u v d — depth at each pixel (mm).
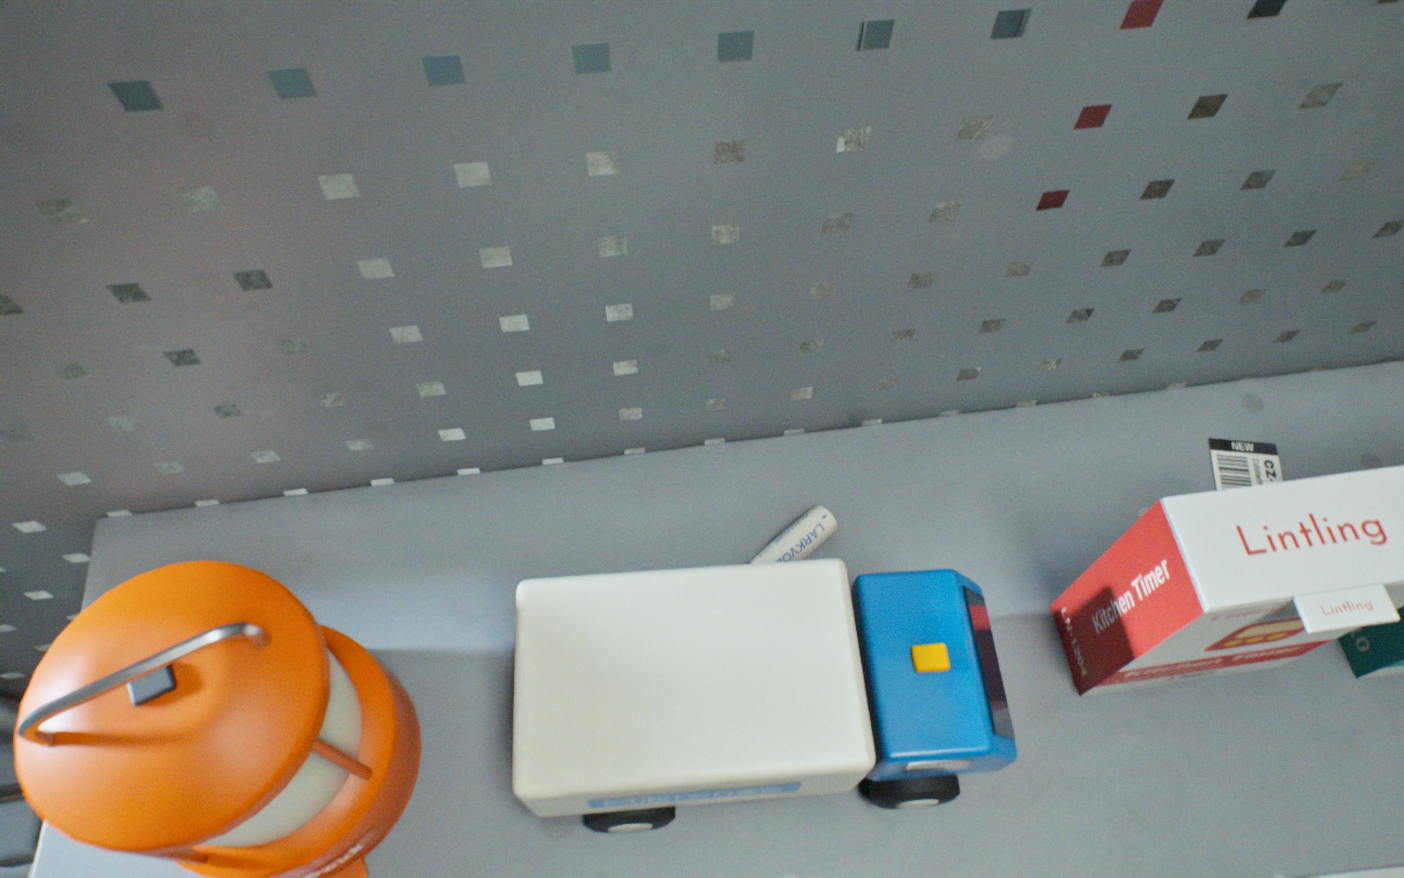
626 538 439
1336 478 334
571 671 322
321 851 339
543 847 379
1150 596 345
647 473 455
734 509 447
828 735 315
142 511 438
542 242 320
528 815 384
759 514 447
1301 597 314
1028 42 277
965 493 455
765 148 298
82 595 507
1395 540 324
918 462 462
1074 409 478
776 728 316
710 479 454
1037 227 354
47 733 273
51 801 274
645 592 336
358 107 262
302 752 288
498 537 438
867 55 273
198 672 283
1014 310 401
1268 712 412
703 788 318
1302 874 383
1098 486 459
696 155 296
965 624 345
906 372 433
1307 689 417
